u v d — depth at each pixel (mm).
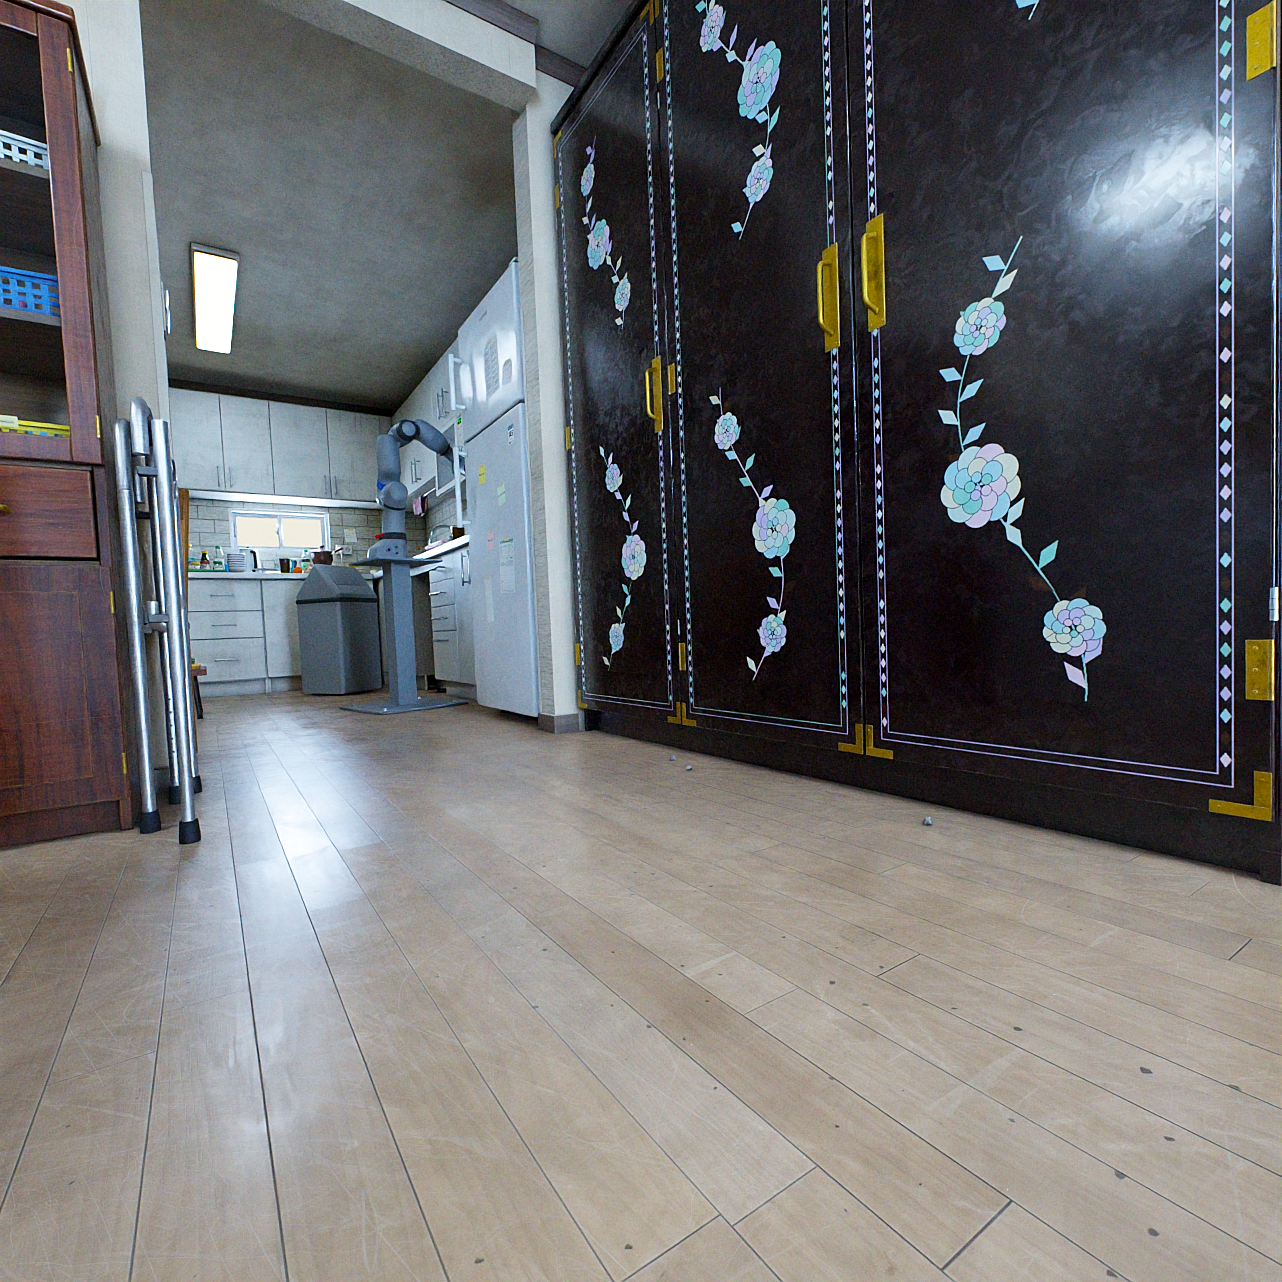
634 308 1881
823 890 868
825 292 1319
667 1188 418
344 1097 513
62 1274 377
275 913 867
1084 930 730
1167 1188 402
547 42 2164
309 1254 383
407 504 5403
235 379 4814
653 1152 447
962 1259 364
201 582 4416
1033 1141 442
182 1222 408
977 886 859
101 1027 622
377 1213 408
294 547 5281
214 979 702
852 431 1286
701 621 1711
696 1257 371
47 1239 400
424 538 5791
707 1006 615
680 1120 475
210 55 2161
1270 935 701
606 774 1612
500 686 2694
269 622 4640
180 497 2112
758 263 1469
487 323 2582
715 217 1577
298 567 4763
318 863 1055
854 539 1297
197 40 2106
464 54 1995
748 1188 415
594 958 714
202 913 877
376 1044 578
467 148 2621
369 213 2997
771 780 1481
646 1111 485
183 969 727
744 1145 449
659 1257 372
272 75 2247
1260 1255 359
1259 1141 434
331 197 2878
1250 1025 554
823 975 660
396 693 3313
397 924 819
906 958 686
